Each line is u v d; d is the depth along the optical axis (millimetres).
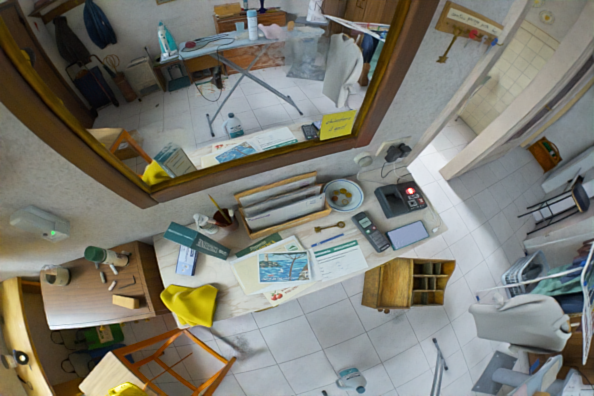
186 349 1051
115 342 911
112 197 381
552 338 439
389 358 1070
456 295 1268
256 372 1016
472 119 2058
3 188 178
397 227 680
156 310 514
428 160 1828
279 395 936
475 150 1312
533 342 548
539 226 1475
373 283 1162
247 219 564
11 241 286
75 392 346
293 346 1117
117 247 581
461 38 267
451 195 1665
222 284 577
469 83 403
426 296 1203
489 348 1024
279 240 647
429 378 963
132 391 363
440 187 1696
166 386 882
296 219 647
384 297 1088
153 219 545
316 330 1172
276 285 583
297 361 1067
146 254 622
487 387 817
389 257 633
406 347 1103
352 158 644
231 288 574
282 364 1053
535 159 2044
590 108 967
